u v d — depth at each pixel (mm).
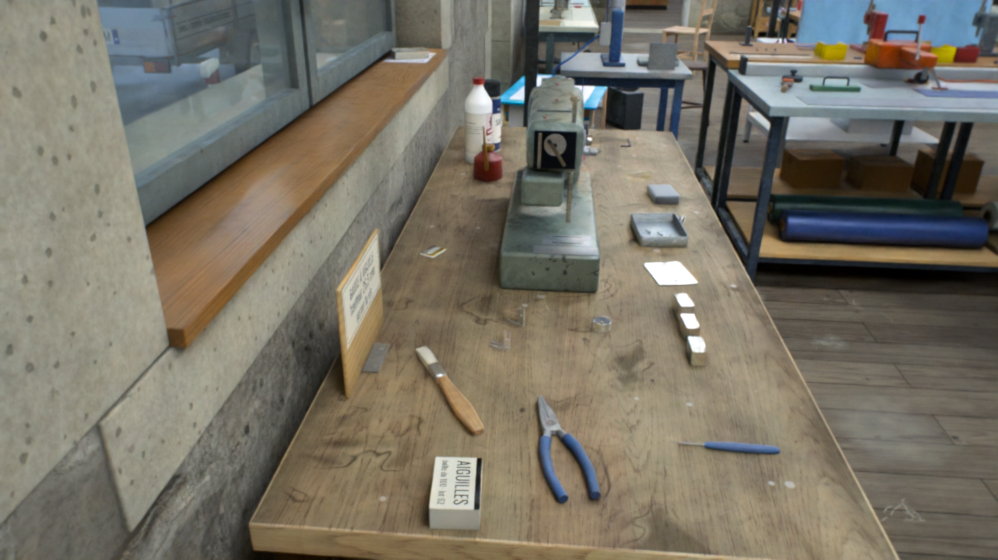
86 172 571
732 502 842
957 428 2404
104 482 619
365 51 1922
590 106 4306
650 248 1507
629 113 5815
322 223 1166
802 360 2773
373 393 1030
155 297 681
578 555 783
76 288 565
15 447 507
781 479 878
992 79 3333
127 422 640
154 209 930
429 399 1019
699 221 1648
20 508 519
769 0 11051
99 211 590
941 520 2028
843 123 5013
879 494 2119
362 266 1053
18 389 508
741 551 776
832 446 935
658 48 3468
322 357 1215
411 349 1138
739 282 1366
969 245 3220
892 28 4408
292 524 804
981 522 2023
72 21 547
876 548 782
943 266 3163
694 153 5306
